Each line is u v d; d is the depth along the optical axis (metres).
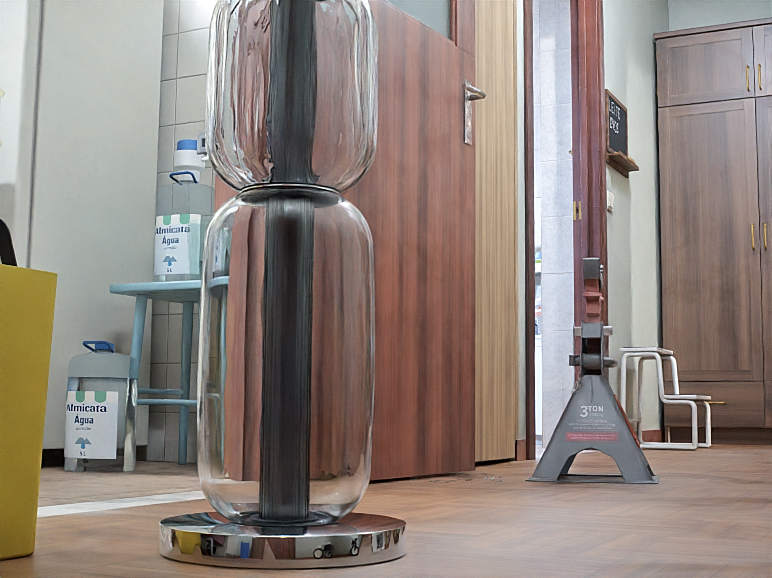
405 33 2.703
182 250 3.022
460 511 1.841
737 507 1.942
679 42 5.590
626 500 2.082
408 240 2.662
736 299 5.329
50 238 2.930
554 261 4.799
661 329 5.597
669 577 1.135
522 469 3.094
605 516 1.773
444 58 2.874
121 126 3.211
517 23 3.766
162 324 3.344
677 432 5.448
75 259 3.013
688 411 5.374
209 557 1.185
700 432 5.396
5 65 2.900
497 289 3.437
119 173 3.195
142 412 3.243
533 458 3.679
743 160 5.384
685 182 5.504
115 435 2.718
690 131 5.520
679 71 5.578
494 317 3.403
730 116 5.435
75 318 3.004
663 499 2.108
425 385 2.697
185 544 1.208
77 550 1.294
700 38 5.543
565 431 2.639
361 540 1.206
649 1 5.693
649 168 5.506
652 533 1.535
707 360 5.361
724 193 5.409
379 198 2.557
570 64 4.862
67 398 2.757
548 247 4.818
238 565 1.172
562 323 4.752
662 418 5.536
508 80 3.614
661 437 5.463
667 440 5.427
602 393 2.658
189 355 3.162
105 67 3.157
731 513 1.830
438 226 2.797
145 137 3.310
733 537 1.489
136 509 1.806
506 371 3.479
